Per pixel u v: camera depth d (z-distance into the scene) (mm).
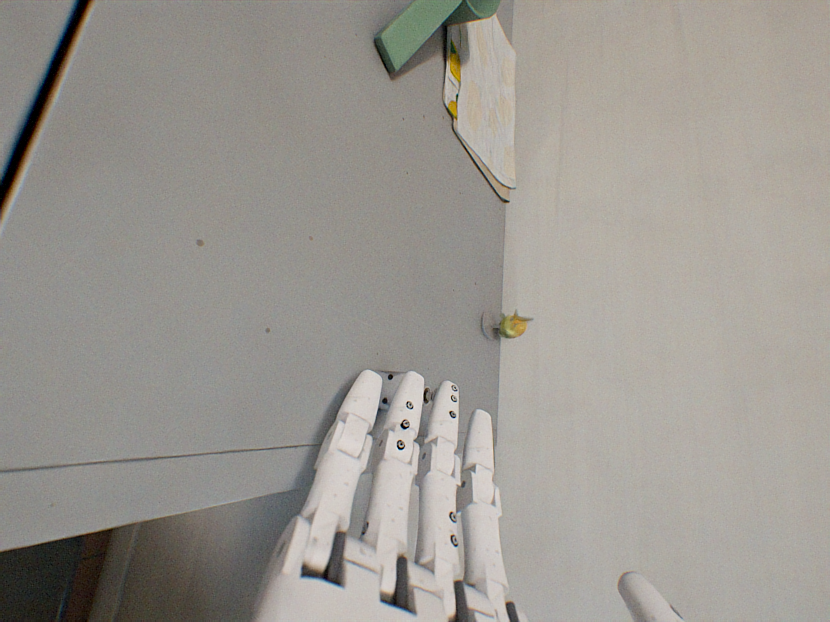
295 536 86
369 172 206
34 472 85
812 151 319
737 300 319
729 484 292
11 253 84
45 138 89
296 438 153
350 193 190
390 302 218
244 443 132
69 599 662
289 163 156
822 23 340
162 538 656
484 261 371
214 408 123
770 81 350
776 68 350
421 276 253
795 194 318
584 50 465
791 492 273
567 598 327
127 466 101
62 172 92
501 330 363
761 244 321
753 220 328
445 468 139
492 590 109
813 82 332
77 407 93
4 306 82
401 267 231
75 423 92
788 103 338
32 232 87
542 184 447
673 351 334
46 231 89
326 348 170
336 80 184
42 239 88
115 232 101
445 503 124
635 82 419
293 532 88
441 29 302
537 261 424
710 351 320
